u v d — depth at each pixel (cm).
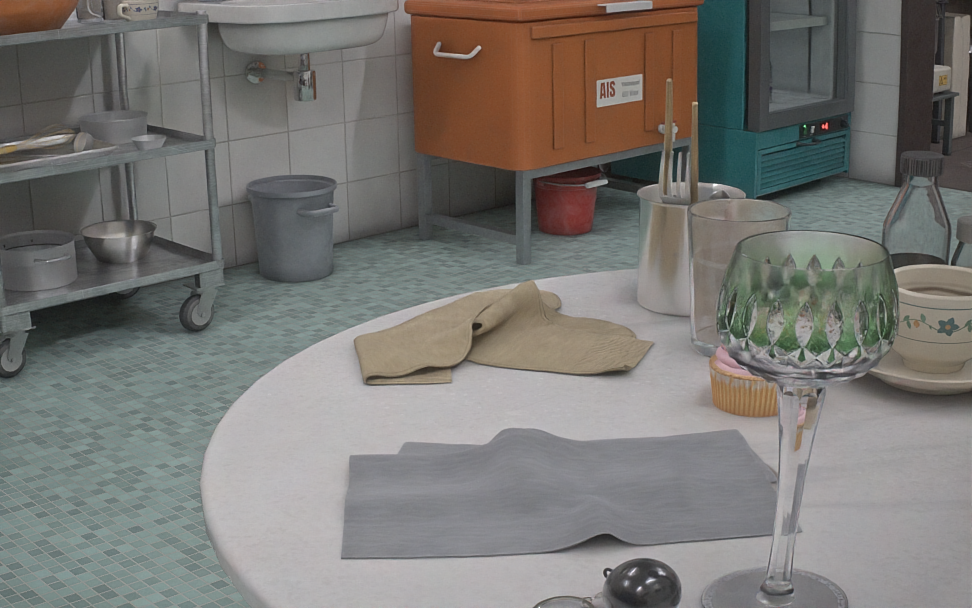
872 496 67.8
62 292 297.6
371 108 394.0
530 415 82.6
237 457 77.4
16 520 215.8
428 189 393.1
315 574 62.9
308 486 73.2
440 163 415.6
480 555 64.2
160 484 230.8
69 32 278.6
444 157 379.6
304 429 81.6
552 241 390.1
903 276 86.8
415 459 73.8
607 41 369.1
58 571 197.9
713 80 419.7
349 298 340.5
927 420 77.5
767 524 65.4
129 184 340.8
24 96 322.9
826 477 70.7
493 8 351.8
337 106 385.9
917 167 94.6
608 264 363.7
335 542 66.3
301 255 354.0
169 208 356.3
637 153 388.7
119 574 197.2
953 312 79.7
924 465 71.1
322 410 84.6
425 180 391.7
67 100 330.8
